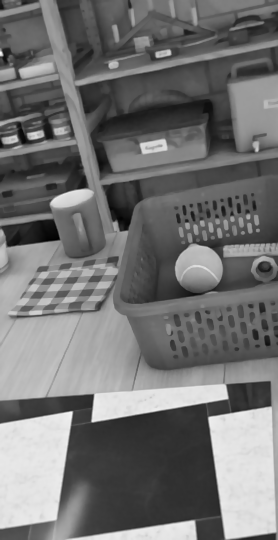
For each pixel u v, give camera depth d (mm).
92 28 2472
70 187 2374
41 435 699
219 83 2541
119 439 665
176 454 628
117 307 719
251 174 2693
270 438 619
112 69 2137
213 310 703
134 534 554
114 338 846
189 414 676
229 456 610
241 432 635
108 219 2320
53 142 2230
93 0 2476
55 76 2108
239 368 730
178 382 732
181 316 711
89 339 857
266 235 993
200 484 587
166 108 2383
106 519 575
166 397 709
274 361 727
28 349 870
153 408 697
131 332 849
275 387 687
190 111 2274
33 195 2361
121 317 890
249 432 632
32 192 2356
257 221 1069
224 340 725
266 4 2381
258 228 991
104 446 661
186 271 858
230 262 953
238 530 533
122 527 563
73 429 696
